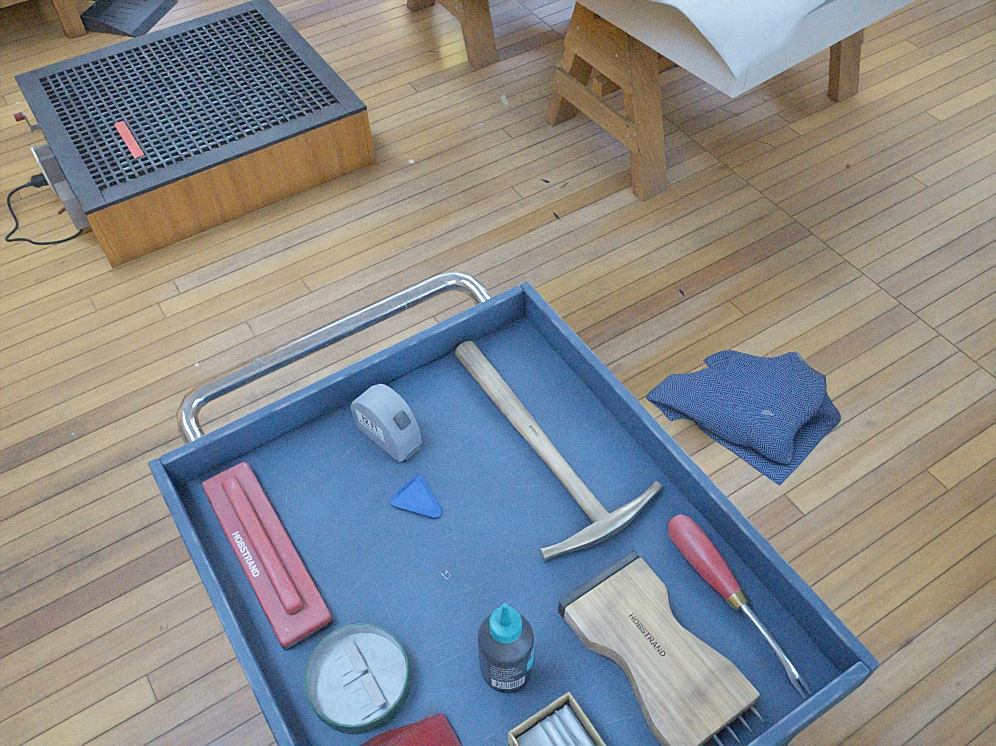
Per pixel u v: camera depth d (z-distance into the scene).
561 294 2.168
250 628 0.804
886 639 1.619
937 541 1.739
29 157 2.537
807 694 0.758
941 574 1.697
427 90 2.706
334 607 0.815
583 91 2.343
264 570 0.822
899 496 1.803
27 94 2.403
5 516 1.811
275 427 0.919
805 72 2.730
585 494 0.865
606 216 2.340
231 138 2.273
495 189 2.415
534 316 1.006
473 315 0.978
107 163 2.214
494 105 2.653
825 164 2.456
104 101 2.378
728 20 1.570
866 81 2.695
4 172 2.497
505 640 0.693
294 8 3.016
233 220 2.356
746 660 0.778
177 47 2.547
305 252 2.275
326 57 2.827
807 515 1.780
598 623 0.776
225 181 2.260
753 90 2.677
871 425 1.912
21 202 2.416
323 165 2.397
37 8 3.045
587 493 0.865
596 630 0.772
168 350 2.079
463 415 0.947
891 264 2.211
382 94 2.698
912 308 2.119
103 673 1.606
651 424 0.881
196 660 1.618
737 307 2.131
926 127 2.550
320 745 0.740
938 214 2.322
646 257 2.242
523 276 2.208
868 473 1.839
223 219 2.336
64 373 2.041
